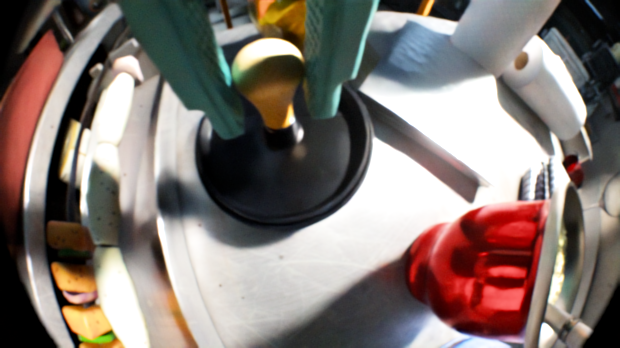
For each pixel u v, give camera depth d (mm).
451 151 134
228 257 109
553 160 106
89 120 193
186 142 141
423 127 141
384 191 138
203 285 97
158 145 108
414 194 138
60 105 59
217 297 95
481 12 161
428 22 270
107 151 67
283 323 93
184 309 67
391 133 159
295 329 91
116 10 133
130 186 114
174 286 71
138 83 112
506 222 51
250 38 201
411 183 142
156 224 106
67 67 61
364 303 103
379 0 1991
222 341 78
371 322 96
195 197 123
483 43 186
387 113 151
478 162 131
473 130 146
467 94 167
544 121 197
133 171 119
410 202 135
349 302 103
